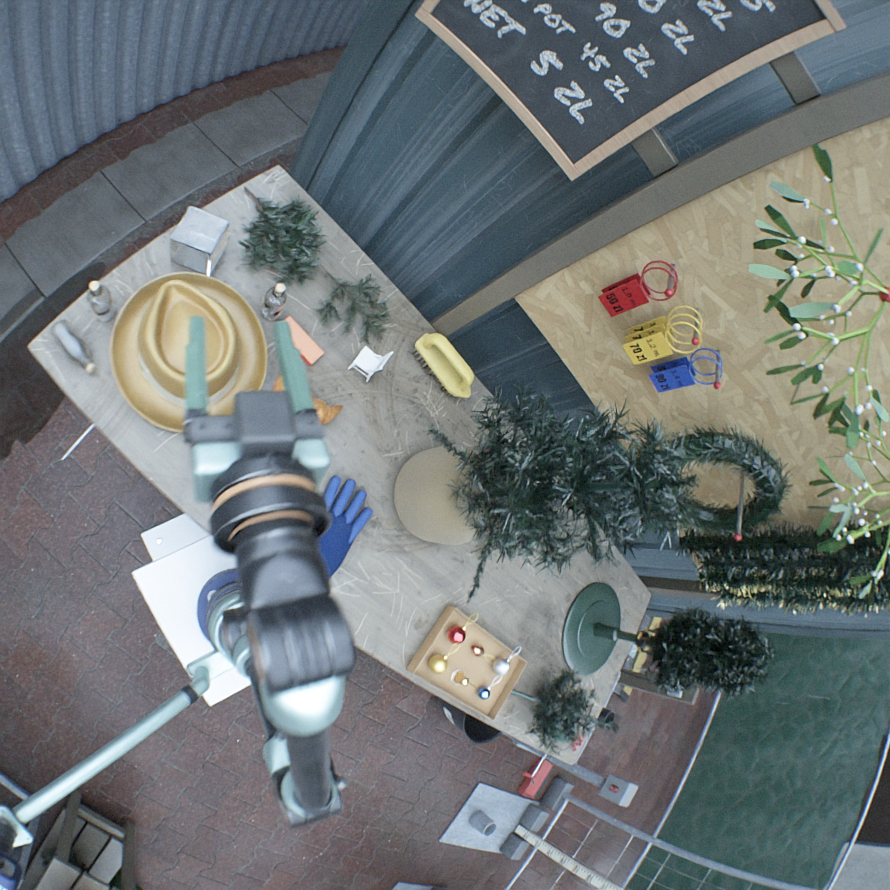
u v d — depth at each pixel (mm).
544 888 1908
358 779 1453
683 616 815
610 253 551
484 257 943
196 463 201
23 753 768
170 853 962
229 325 559
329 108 772
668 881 1884
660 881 1927
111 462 1166
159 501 1244
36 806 237
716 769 2442
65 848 547
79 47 645
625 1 269
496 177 752
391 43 591
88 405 523
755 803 1950
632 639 941
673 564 1460
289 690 169
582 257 574
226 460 210
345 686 1501
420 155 787
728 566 775
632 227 490
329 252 780
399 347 843
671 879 1887
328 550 694
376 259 1150
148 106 1221
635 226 486
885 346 356
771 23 192
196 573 743
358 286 780
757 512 605
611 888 1210
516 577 936
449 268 1032
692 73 301
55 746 858
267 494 195
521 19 347
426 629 796
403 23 545
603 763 2293
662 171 426
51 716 885
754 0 182
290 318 712
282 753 354
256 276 696
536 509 517
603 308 633
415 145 772
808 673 2415
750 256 423
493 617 887
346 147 859
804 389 494
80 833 730
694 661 733
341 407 743
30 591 944
